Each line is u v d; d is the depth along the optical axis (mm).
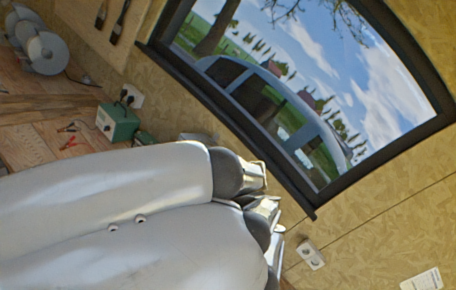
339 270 895
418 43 236
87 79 311
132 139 512
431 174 508
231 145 609
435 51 229
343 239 784
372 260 812
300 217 766
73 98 280
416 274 791
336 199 678
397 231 691
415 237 682
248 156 631
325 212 725
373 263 821
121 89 420
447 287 780
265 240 56
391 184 581
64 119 269
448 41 192
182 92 460
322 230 782
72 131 300
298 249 823
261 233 54
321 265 849
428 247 690
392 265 799
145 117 533
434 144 437
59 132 261
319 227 776
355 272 879
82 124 334
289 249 887
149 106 496
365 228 724
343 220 728
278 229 120
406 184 563
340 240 791
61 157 279
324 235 795
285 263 948
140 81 406
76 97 290
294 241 852
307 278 977
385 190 602
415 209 611
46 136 224
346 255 832
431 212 595
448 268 718
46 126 218
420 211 609
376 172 569
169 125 563
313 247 816
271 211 83
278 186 695
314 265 863
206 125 559
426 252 707
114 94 432
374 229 716
